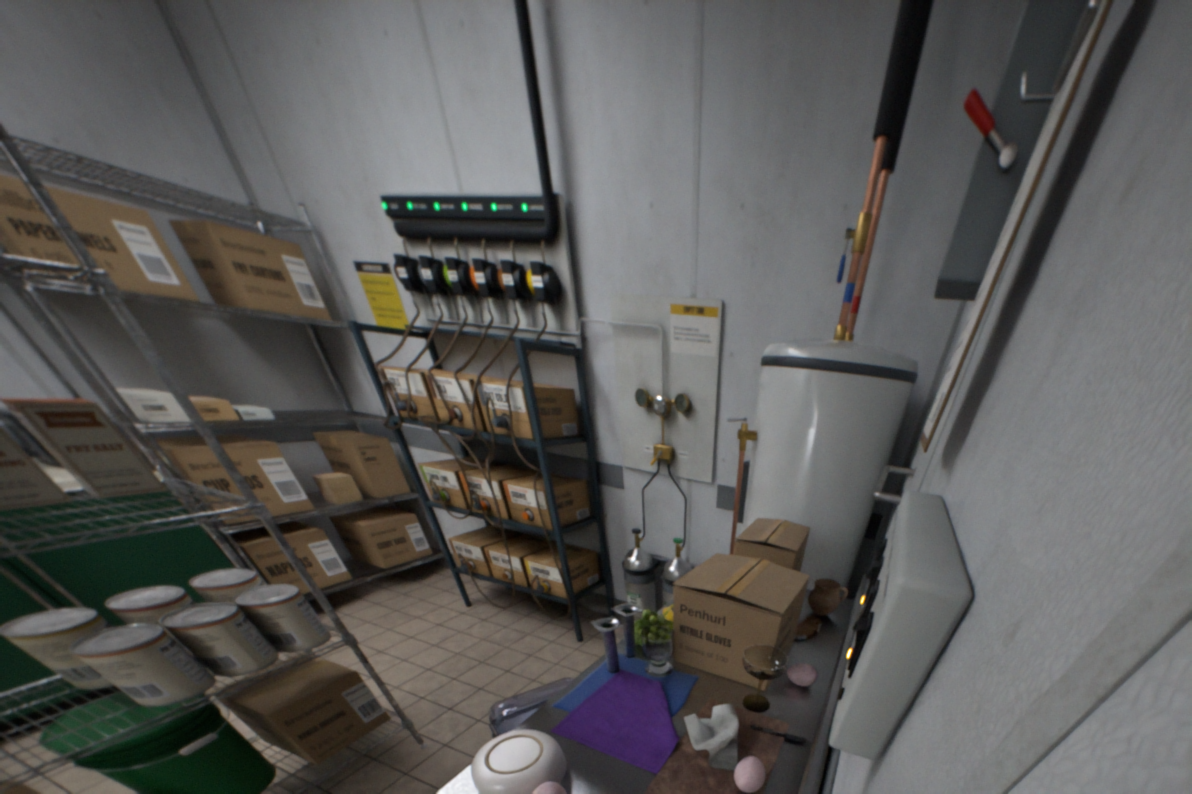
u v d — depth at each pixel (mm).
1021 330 323
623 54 1316
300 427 2463
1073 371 182
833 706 752
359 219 1924
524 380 1679
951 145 1193
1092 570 116
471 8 1377
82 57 1574
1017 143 594
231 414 1956
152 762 1110
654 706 846
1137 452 113
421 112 1595
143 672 1004
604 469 2251
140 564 1768
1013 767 119
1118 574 104
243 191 2013
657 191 1486
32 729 1692
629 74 1338
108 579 1704
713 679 952
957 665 205
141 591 1174
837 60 1176
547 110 1461
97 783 1529
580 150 1494
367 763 1718
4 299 1580
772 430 1341
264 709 1310
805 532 1195
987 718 151
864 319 1492
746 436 1415
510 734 679
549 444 1917
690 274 1597
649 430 2013
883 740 293
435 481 2242
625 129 1419
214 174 1923
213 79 1790
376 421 2453
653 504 2278
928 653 238
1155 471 103
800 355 1173
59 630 995
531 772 623
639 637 1034
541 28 1347
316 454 2574
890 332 1488
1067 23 527
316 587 1262
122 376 1865
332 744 1503
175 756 1140
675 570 2252
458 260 1768
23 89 1498
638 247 1605
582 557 2455
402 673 2206
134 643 988
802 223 1401
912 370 1219
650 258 1612
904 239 1338
